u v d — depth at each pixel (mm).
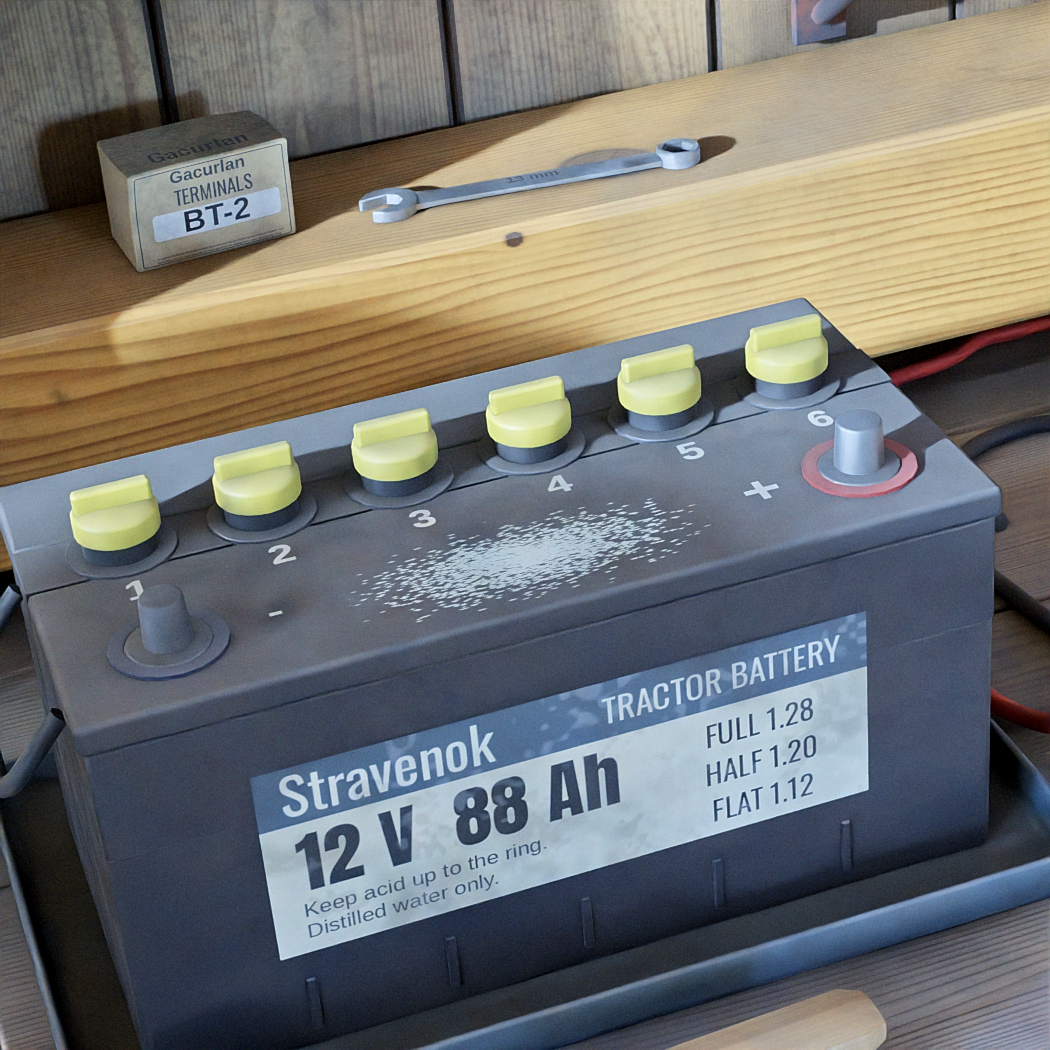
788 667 970
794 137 1285
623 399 1015
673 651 948
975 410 1359
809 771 999
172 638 905
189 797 907
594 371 1063
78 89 1261
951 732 1015
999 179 1301
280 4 1274
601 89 1357
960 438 1336
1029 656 1168
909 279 1312
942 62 1351
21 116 1258
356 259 1207
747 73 1360
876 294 1310
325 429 1040
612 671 943
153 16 1265
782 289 1289
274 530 974
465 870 965
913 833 1034
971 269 1322
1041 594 1210
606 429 1022
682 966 1005
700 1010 989
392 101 1319
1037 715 1106
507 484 992
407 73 1315
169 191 1198
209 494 1003
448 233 1223
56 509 1003
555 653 931
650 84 1365
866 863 1034
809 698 981
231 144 1208
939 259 1312
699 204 1249
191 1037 960
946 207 1298
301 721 908
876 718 998
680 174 1259
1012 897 1017
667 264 1260
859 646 977
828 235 1283
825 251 1287
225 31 1271
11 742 1175
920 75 1339
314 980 965
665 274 1262
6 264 1233
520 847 968
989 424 1350
